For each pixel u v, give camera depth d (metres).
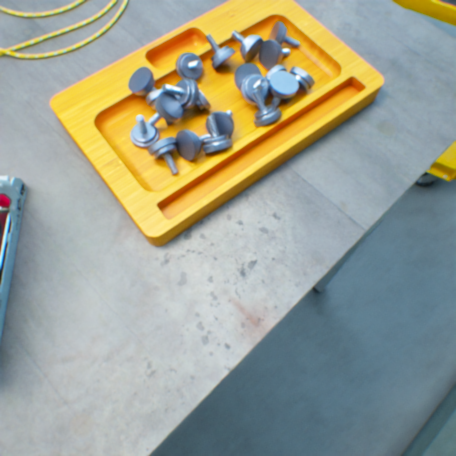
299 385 1.184
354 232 0.395
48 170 0.425
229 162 0.412
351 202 0.408
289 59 0.469
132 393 0.340
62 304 0.369
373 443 1.125
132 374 0.346
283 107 0.442
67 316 0.365
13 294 0.373
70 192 0.414
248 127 0.432
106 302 0.370
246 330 0.359
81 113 0.422
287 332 1.243
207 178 0.406
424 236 1.363
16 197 0.393
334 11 0.513
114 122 0.436
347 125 0.444
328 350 1.222
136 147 0.423
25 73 0.476
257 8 0.481
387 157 0.428
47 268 0.383
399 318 1.257
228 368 0.347
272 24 0.487
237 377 1.194
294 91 0.411
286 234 0.395
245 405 1.164
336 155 0.429
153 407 0.335
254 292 0.373
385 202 0.408
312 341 1.232
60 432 0.329
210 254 0.387
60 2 0.522
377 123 0.445
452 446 0.900
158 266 0.383
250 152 0.418
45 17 0.512
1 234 0.378
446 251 1.342
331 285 1.299
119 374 0.346
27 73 0.476
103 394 0.340
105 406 0.336
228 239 0.393
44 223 0.401
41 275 0.380
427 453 0.967
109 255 0.387
